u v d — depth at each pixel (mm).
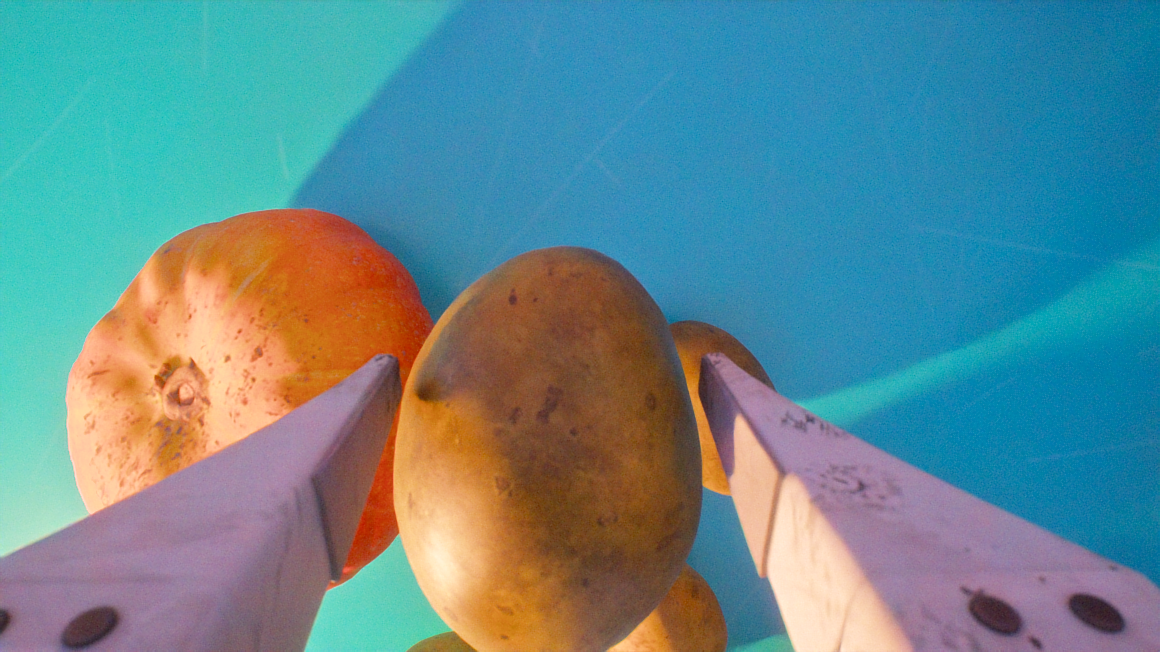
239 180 347
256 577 71
